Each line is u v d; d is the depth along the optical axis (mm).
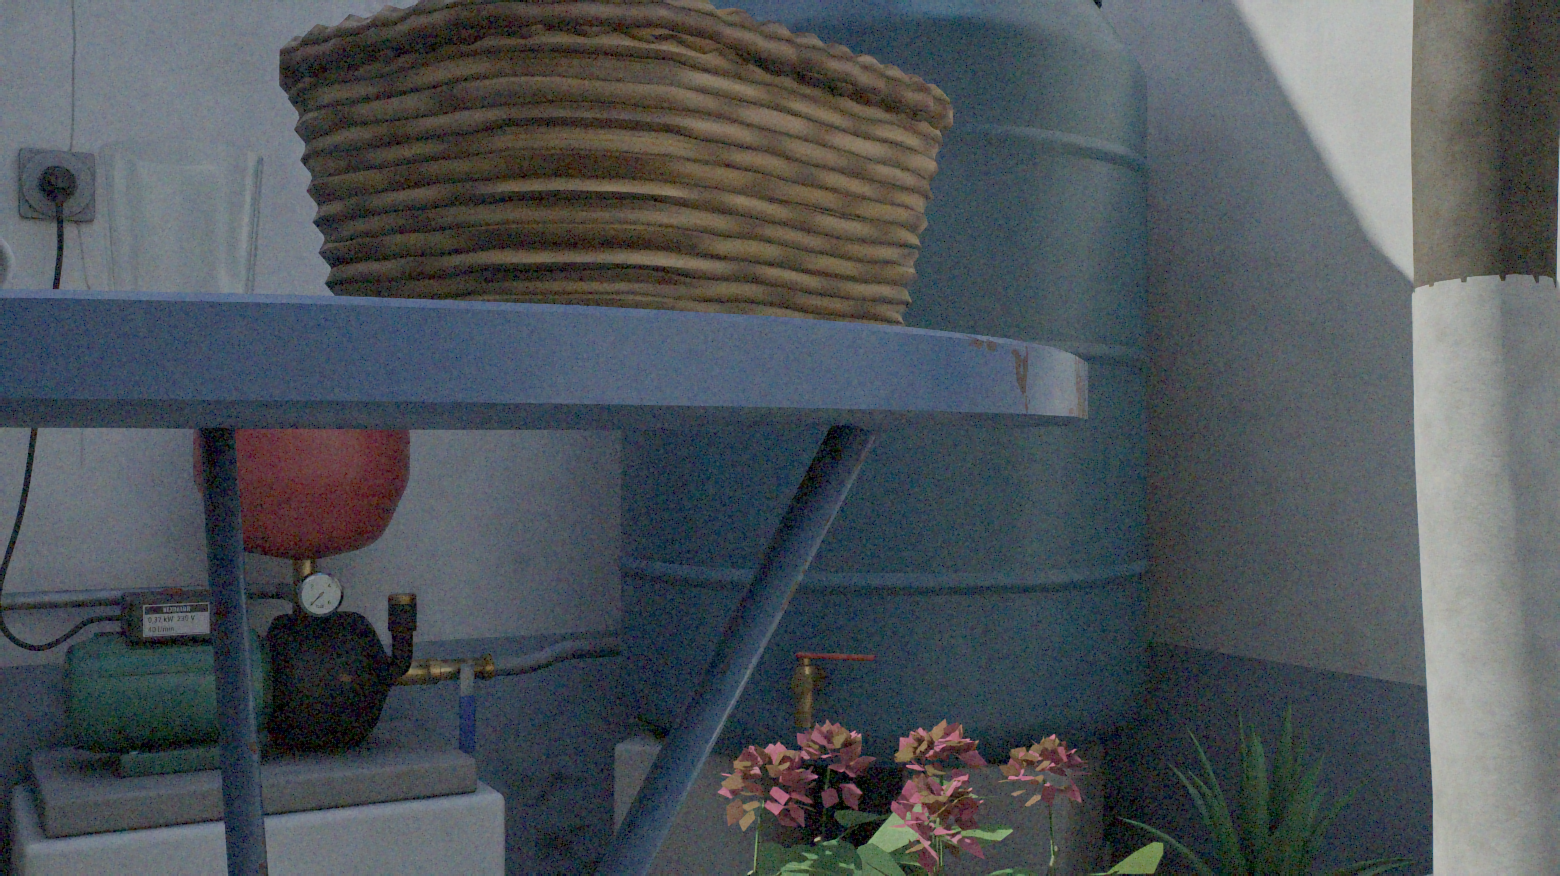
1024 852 1662
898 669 1643
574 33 381
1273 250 1923
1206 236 2025
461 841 1778
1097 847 2047
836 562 1650
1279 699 1912
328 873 1705
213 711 1737
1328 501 1846
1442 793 1095
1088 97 1724
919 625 1643
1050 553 1689
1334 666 1837
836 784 2078
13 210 1850
